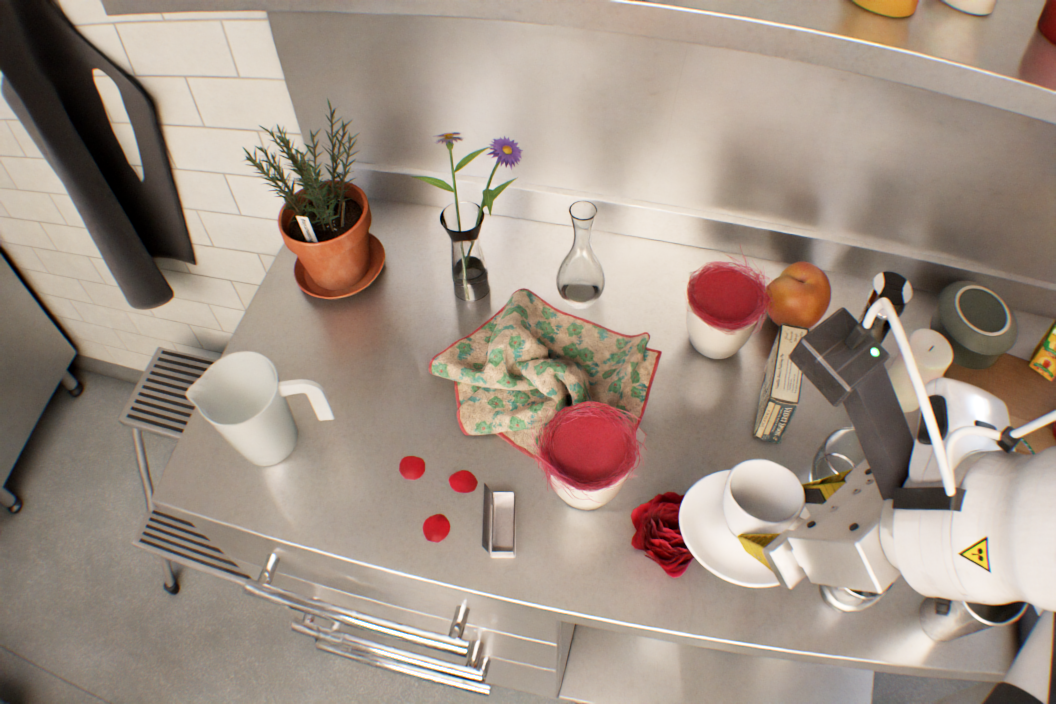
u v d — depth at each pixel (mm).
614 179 978
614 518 802
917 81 484
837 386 402
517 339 878
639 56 813
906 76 483
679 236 1019
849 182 880
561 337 938
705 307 863
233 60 946
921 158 818
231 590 1644
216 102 1020
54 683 1480
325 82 944
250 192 1176
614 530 794
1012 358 903
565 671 1455
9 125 1154
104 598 1618
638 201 997
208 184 1182
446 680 1124
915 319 949
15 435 1656
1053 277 898
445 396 897
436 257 1026
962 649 691
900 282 840
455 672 1011
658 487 822
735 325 840
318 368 924
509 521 802
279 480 834
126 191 1229
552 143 952
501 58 859
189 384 1428
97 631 1567
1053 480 298
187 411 1391
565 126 924
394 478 835
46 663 1508
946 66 466
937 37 481
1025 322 943
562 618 763
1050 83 454
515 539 790
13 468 1825
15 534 1707
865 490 471
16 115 1124
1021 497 312
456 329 954
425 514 809
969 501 345
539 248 1031
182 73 982
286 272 1018
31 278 1628
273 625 1597
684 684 1429
